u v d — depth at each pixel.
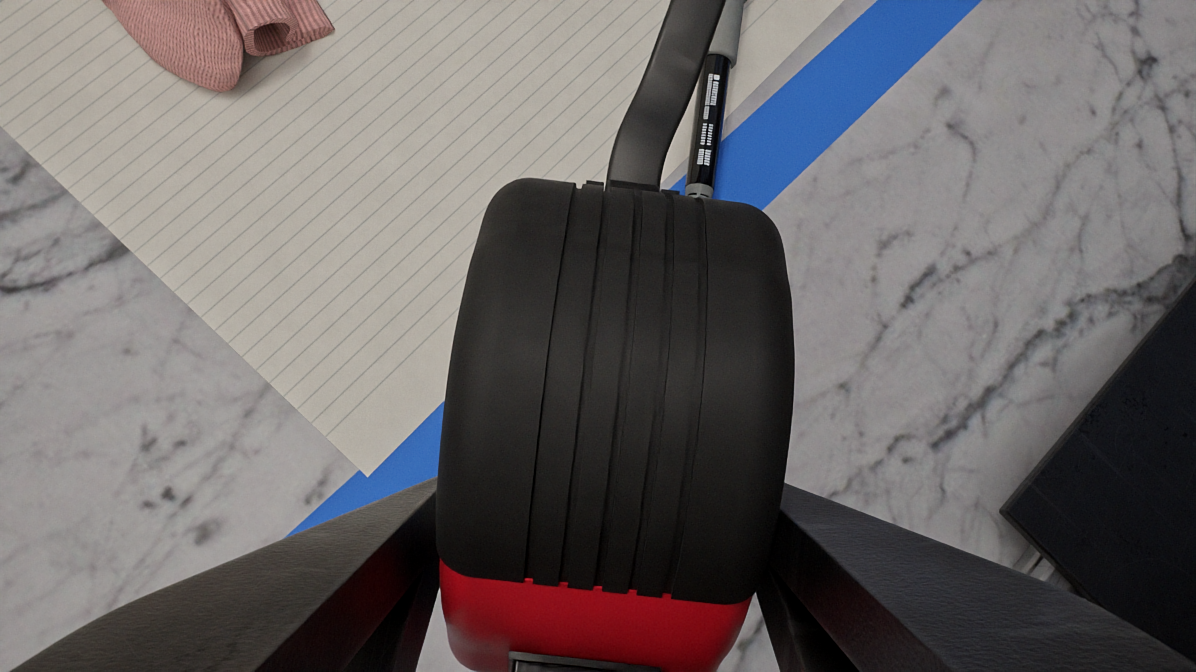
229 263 0.389
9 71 0.398
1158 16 0.491
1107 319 0.439
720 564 0.109
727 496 0.106
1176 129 0.473
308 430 0.375
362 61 0.422
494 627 0.119
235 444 0.370
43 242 0.381
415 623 0.124
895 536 0.107
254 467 0.369
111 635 0.081
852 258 0.429
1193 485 0.382
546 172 0.419
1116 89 0.475
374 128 0.414
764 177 0.434
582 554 0.109
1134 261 0.449
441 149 0.415
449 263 0.402
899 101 0.455
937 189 0.445
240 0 0.374
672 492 0.106
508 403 0.105
